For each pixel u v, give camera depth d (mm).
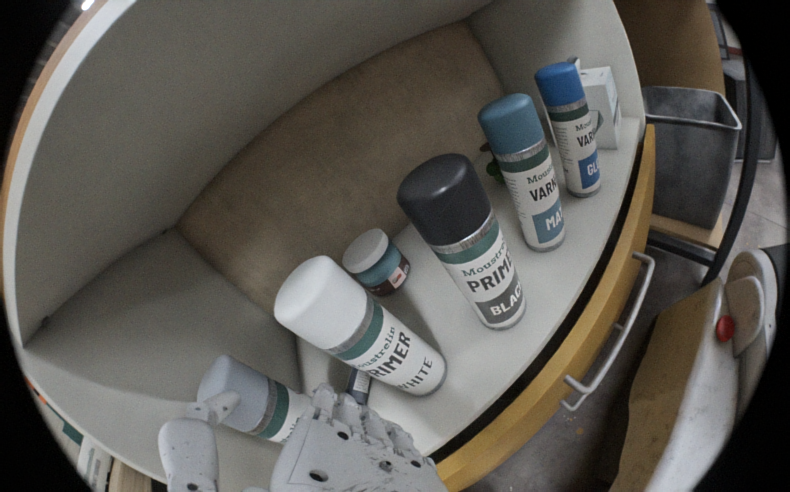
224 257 320
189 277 240
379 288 317
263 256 350
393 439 110
